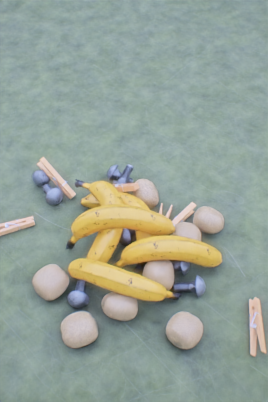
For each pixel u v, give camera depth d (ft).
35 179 2.871
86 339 2.217
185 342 2.202
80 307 2.390
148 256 2.360
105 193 2.615
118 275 2.254
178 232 2.556
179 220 2.682
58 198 2.786
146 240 2.374
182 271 2.475
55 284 2.376
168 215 2.749
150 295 2.258
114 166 2.892
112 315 2.282
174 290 2.454
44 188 2.862
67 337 2.215
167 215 2.749
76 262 2.415
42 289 2.363
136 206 2.466
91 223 2.432
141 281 2.254
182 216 2.699
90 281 2.320
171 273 2.414
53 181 2.862
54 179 2.849
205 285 2.436
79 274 2.366
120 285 2.240
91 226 2.441
